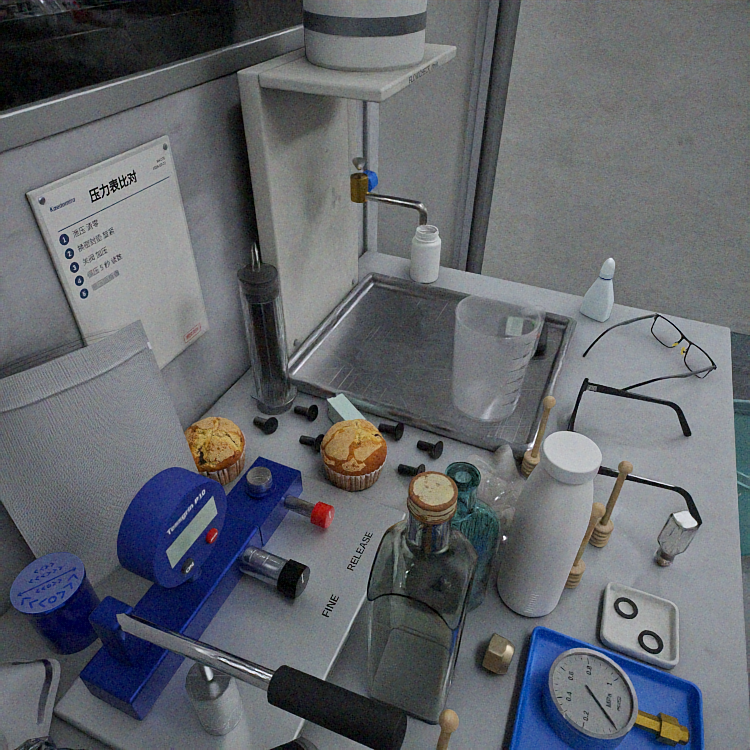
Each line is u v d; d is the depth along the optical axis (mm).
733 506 615
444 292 911
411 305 905
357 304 906
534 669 479
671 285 1806
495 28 1638
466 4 1715
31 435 452
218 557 503
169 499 415
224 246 671
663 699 463
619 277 1858
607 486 633
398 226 2236
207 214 629
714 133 1534
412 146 2029
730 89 1468
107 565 539
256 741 425
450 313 889
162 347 612
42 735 431
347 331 849
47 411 452
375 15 540
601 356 814
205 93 578
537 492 432
